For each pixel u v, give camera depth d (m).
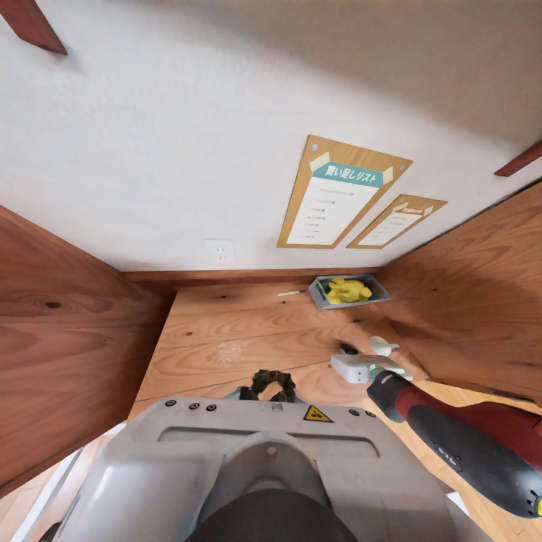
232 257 0.387
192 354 0.393
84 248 0.292
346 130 0.175
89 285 0.304
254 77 0.131
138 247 0.311
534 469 0.163
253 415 0.104
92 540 0.051
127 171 0.183
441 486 0.317
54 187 0.188
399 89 0.150
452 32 0.124
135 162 0.176
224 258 0.383
